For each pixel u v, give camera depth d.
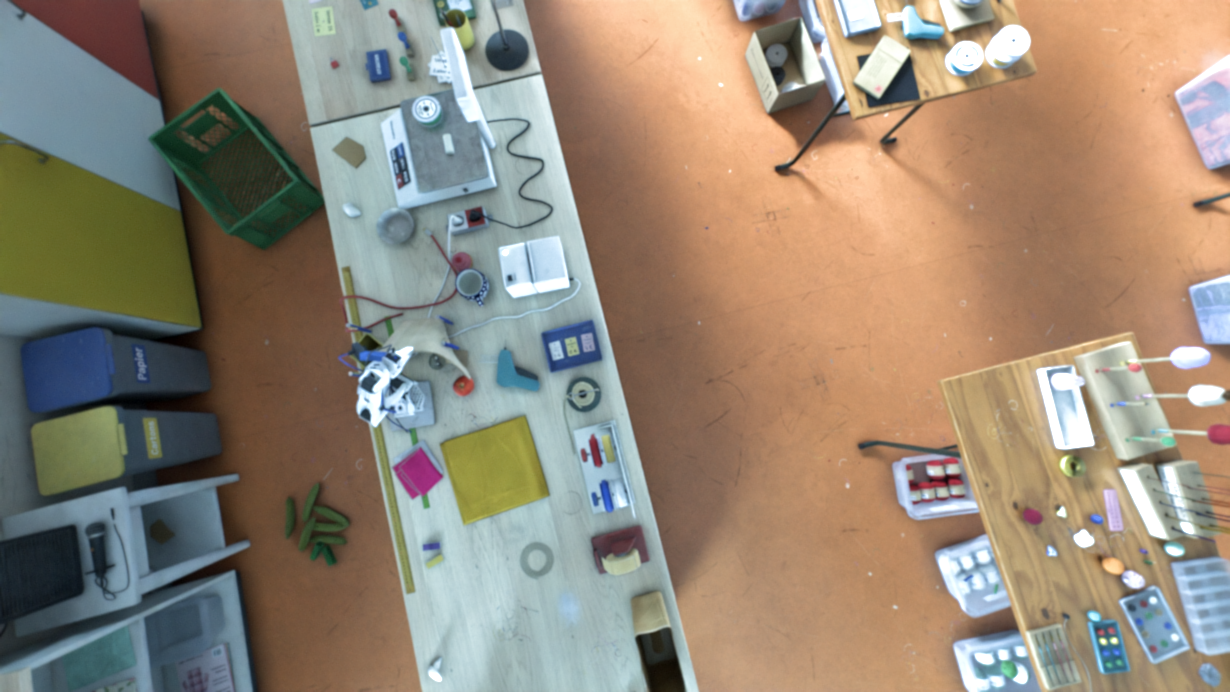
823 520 2.354
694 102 2.569
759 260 2.484
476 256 1.551
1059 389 1.644
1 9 1.815
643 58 2.592
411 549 1.457
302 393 2.393
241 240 2.469
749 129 2.557
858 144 2.554
